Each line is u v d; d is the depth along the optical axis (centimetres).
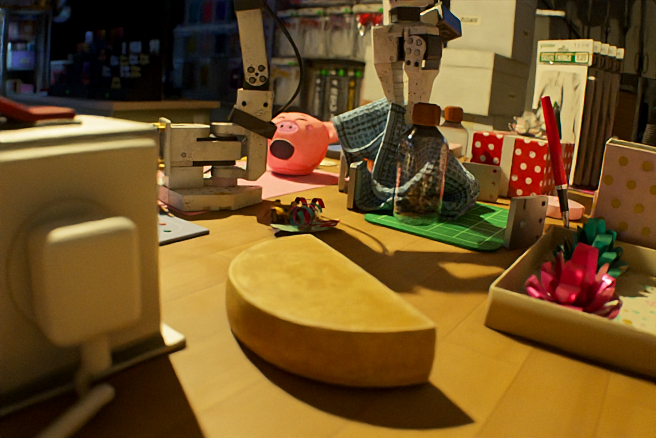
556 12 232.5
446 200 49.3
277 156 62.7
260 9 42.9
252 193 47.9
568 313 23.0
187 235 36.8
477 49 167.9
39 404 16.2
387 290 22.7
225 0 337.4
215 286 28.9
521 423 17.7
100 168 16.7
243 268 24.9
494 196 58.8
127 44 257.1
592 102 72.9
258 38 43.6
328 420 17.7
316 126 62.6
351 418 17.9
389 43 47.2
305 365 19.8
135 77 224.8
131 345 20.6
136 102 225.6
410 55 45.6
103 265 15.0
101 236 14.8
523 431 17.2
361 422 17.7
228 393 18.8
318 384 20.0
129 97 222.6
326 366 19.4
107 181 17.1
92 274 14.7
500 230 45.2
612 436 16.5
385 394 19.6
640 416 17.6
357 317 20.0
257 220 43.4
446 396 19.6
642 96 67.8
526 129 64.3
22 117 16.6
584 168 75.5
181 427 16.5
